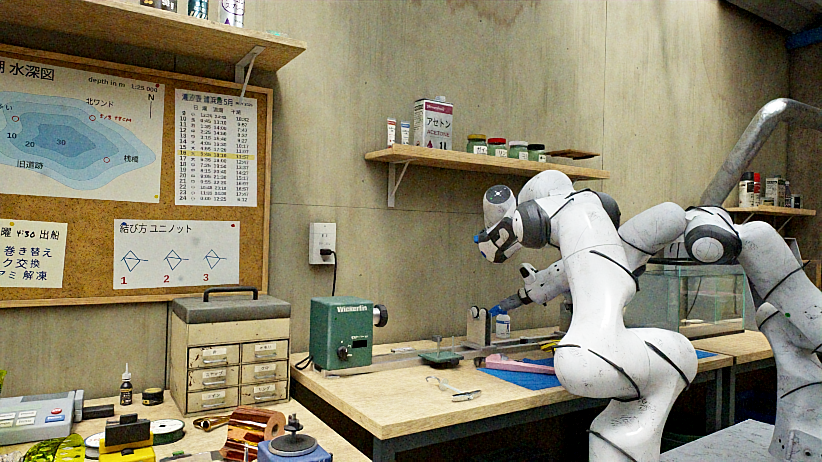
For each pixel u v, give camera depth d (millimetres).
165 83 1349
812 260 2858
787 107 2307
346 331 1304
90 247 1266
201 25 1177
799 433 1296
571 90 2166
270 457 842
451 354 1445
